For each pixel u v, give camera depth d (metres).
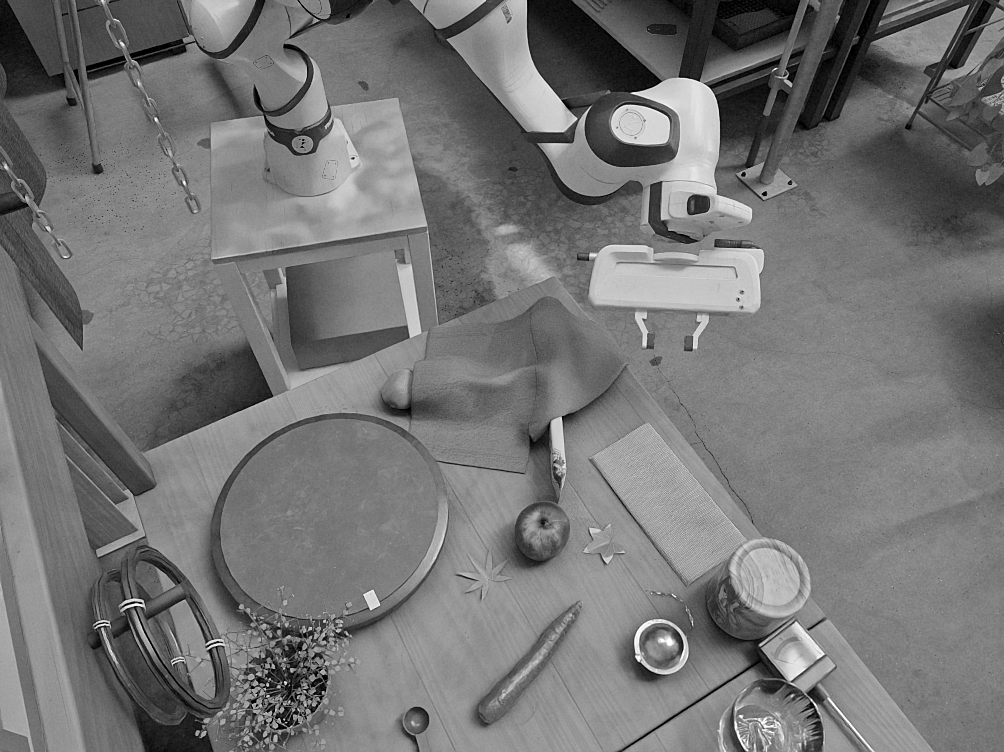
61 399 0.785
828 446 1.914
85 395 0.811
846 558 1.749
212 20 1.121
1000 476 1.866
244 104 2.688
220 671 0.525
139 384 2.021
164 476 0.979
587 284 2.216
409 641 0.862
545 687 0.835
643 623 0.873
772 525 1.795
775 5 2.440
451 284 2.216
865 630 1.658
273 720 0.721
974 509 1.817
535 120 0.973
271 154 1.400
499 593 0.893
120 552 1.759
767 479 1.862
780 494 1.840
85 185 2.454
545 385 0.988
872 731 0.809
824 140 2.575
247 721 0.710
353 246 1.399
